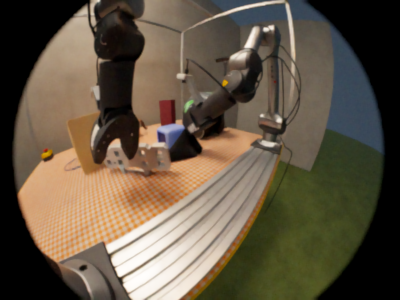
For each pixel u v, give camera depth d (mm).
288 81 1480
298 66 1229
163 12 665
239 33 1630
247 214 174
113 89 137
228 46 1559
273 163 329
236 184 259
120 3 52
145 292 65
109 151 295
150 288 71
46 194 174
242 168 308
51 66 272
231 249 151
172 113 680
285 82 1527
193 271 97
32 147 325
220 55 1512
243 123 2460
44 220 104
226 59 671
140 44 126
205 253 124
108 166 332
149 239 132
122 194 256
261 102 2009
